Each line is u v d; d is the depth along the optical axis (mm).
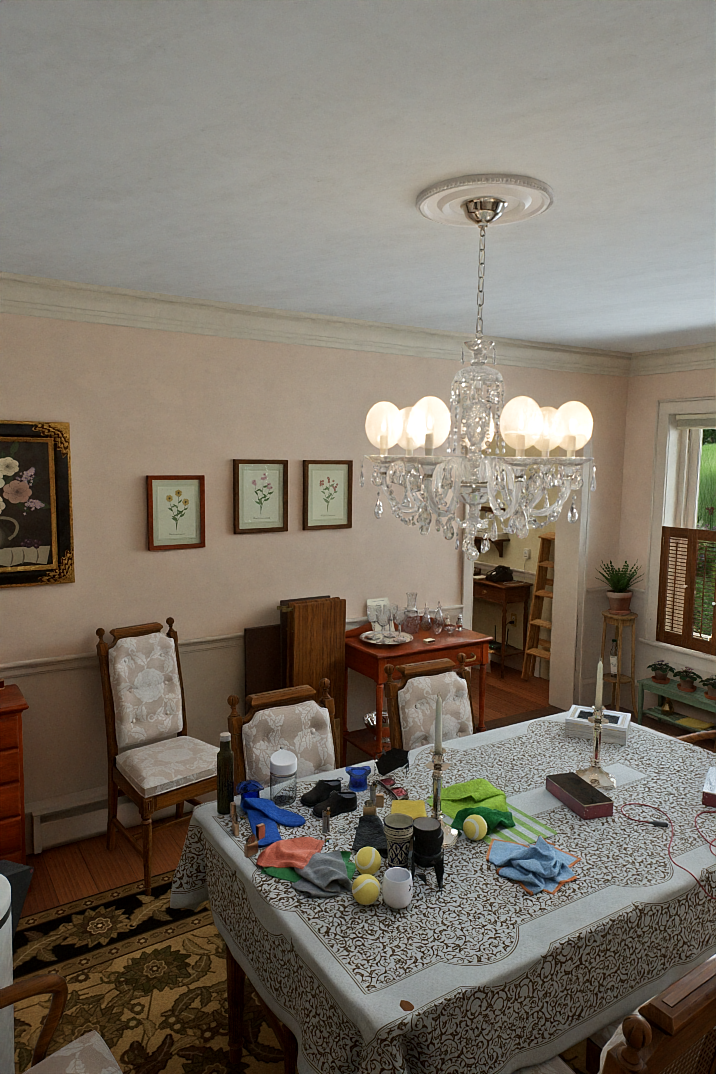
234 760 2410
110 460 3426
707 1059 1303
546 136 1690
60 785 3460
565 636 5325
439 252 2641
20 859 3083
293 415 3903
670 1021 1094
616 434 5281
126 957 2707
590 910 1767
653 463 5112
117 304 3331
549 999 1639
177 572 3652
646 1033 1054
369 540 4242
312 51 1349
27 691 3339
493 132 1670
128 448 3464
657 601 5157
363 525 4210
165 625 3647
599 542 5304
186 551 3665
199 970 2640
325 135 1694
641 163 1843
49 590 3343
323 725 2545
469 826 2052
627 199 2096
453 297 3384
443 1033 1471
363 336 4040
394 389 4228
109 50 1362
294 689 2541
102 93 1521
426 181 1965
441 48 1335
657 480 5107
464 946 1633
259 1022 2408
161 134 1705
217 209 2212
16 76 1465
